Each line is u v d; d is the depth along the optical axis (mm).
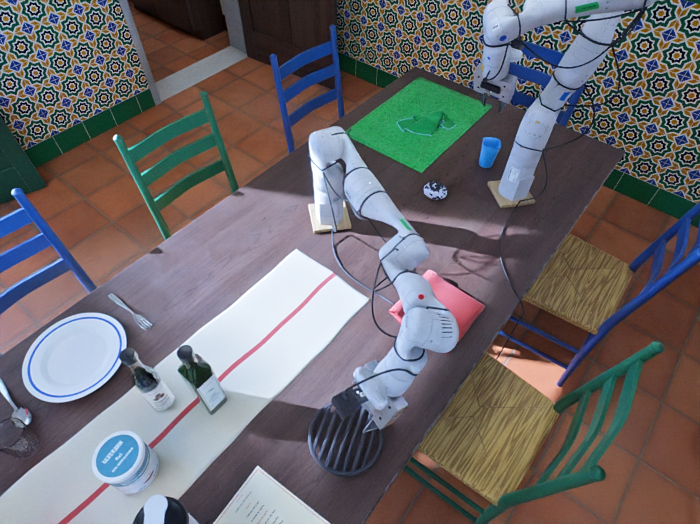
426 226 1531
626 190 2699
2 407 1136
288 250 1461
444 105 1970
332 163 1388
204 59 3685
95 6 2640
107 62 2856
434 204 1596
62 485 1026
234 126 3123
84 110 2896
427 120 1866
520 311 2208
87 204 2644
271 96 3356
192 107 3262
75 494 1014
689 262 1259
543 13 1082
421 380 1190
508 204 1578
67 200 2664
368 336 1269
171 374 1194
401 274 987
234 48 3801
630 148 2541
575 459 1052
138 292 1356
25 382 1158
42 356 1209
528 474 1748
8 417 1121
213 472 1046
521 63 2647
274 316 1307
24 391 1163
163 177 2794
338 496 1017
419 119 1885
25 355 1225
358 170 1204
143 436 1095
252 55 3656
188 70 3578
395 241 1088
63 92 2743
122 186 2741
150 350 1238
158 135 1653
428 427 1114
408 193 1630
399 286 962
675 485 1726
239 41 3717
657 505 1683
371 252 1459
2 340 2090
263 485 1029
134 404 1143
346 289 1367
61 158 2901
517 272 1413
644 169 2561
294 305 1331
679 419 1884
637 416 1891
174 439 1091
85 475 1039
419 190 1640
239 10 3479
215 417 1125
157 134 1647
